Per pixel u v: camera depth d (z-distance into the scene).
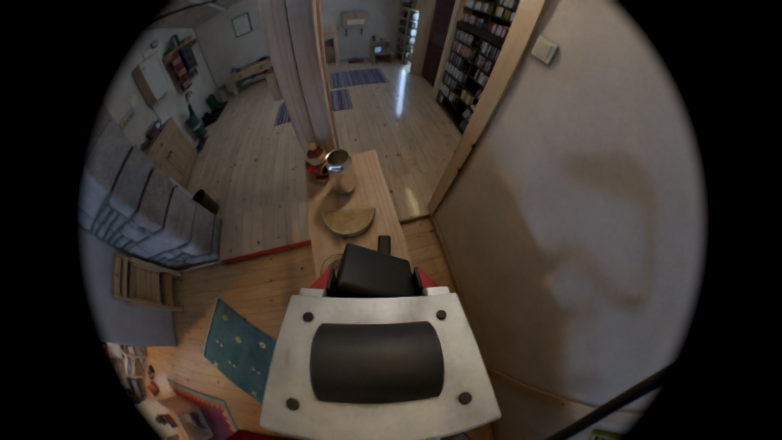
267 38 0.176
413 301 0.106
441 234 1.440
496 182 0.730
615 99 0.149
